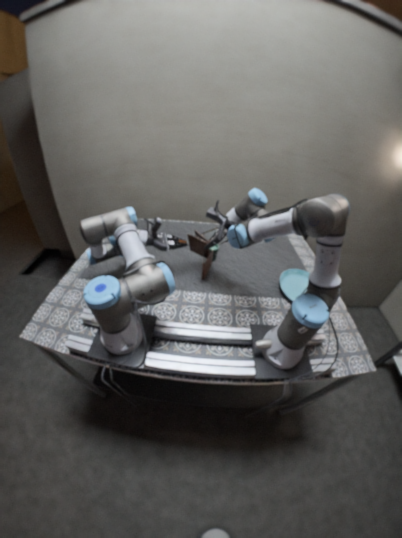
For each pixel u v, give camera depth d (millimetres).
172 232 1095
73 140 971
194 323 617
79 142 983
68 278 740
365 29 398
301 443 851
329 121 801
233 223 601
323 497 553
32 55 556
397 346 1021
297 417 996
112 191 1217
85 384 829
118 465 728
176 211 1296
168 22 541
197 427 972
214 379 469
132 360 452
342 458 717
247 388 1003
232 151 1009
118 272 794
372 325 1596
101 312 367
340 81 637
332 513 463
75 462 681
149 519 508
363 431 824
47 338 502
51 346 483
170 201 1250
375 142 803
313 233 311
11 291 1689
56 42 539
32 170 1659
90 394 1055
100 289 377
